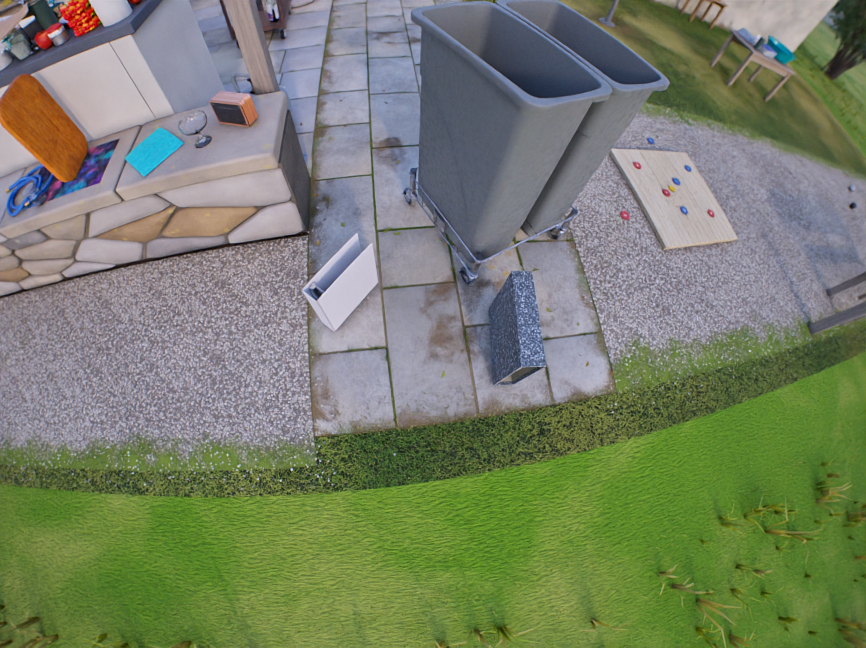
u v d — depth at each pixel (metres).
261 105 1.022
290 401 1.206
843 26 3.346
